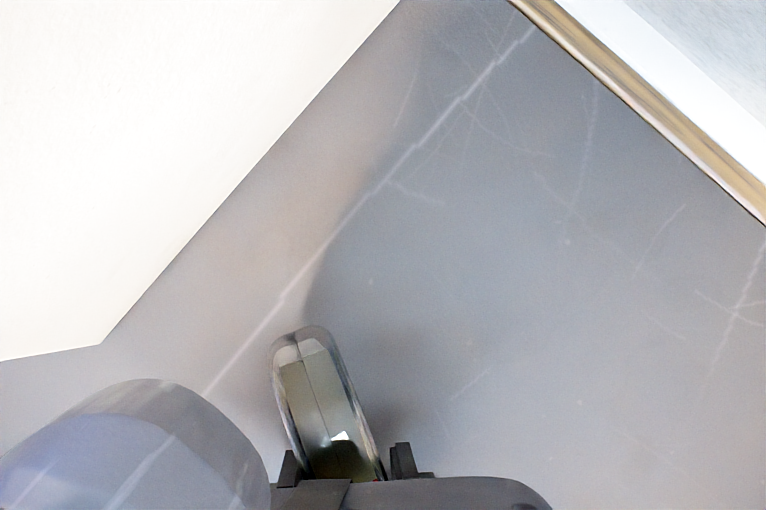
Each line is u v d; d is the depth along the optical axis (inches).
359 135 12.56
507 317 12.59
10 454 2.58
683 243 13.02
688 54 13.17
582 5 13.15
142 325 11.96
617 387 12.70
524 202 12.77
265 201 12.32
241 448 3.01
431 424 12.33
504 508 6.76
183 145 8.01
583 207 12.87
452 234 12.60
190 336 12.03
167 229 10.10
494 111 12.84
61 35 4.36
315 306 12.27
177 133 7.54
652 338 12.83
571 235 12.81
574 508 12.47
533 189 12.81
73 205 6.49
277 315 12.20
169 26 5.56
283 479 9.12
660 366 12.81
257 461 3.10
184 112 7.26
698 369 12.87
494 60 12.91
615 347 12.75
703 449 12.78
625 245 12.90
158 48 5.67
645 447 12.67
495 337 12.55
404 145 12.63
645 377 12.76
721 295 13.02
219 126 8.68
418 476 8.99
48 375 11.75
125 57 5.30
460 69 12.83
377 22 12.25
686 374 12.85
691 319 12.93
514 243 12.70
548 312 12.67
